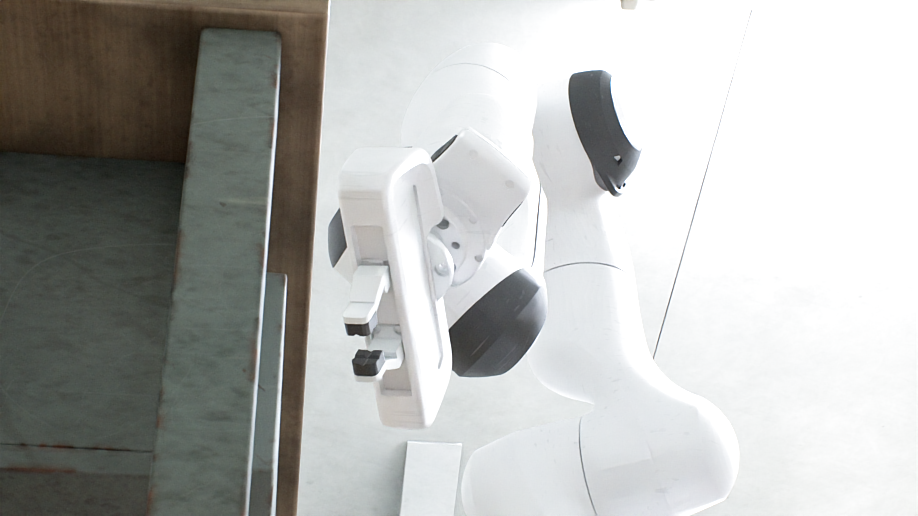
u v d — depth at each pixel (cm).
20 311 84.1
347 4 287.3
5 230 87.0
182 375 72.0
